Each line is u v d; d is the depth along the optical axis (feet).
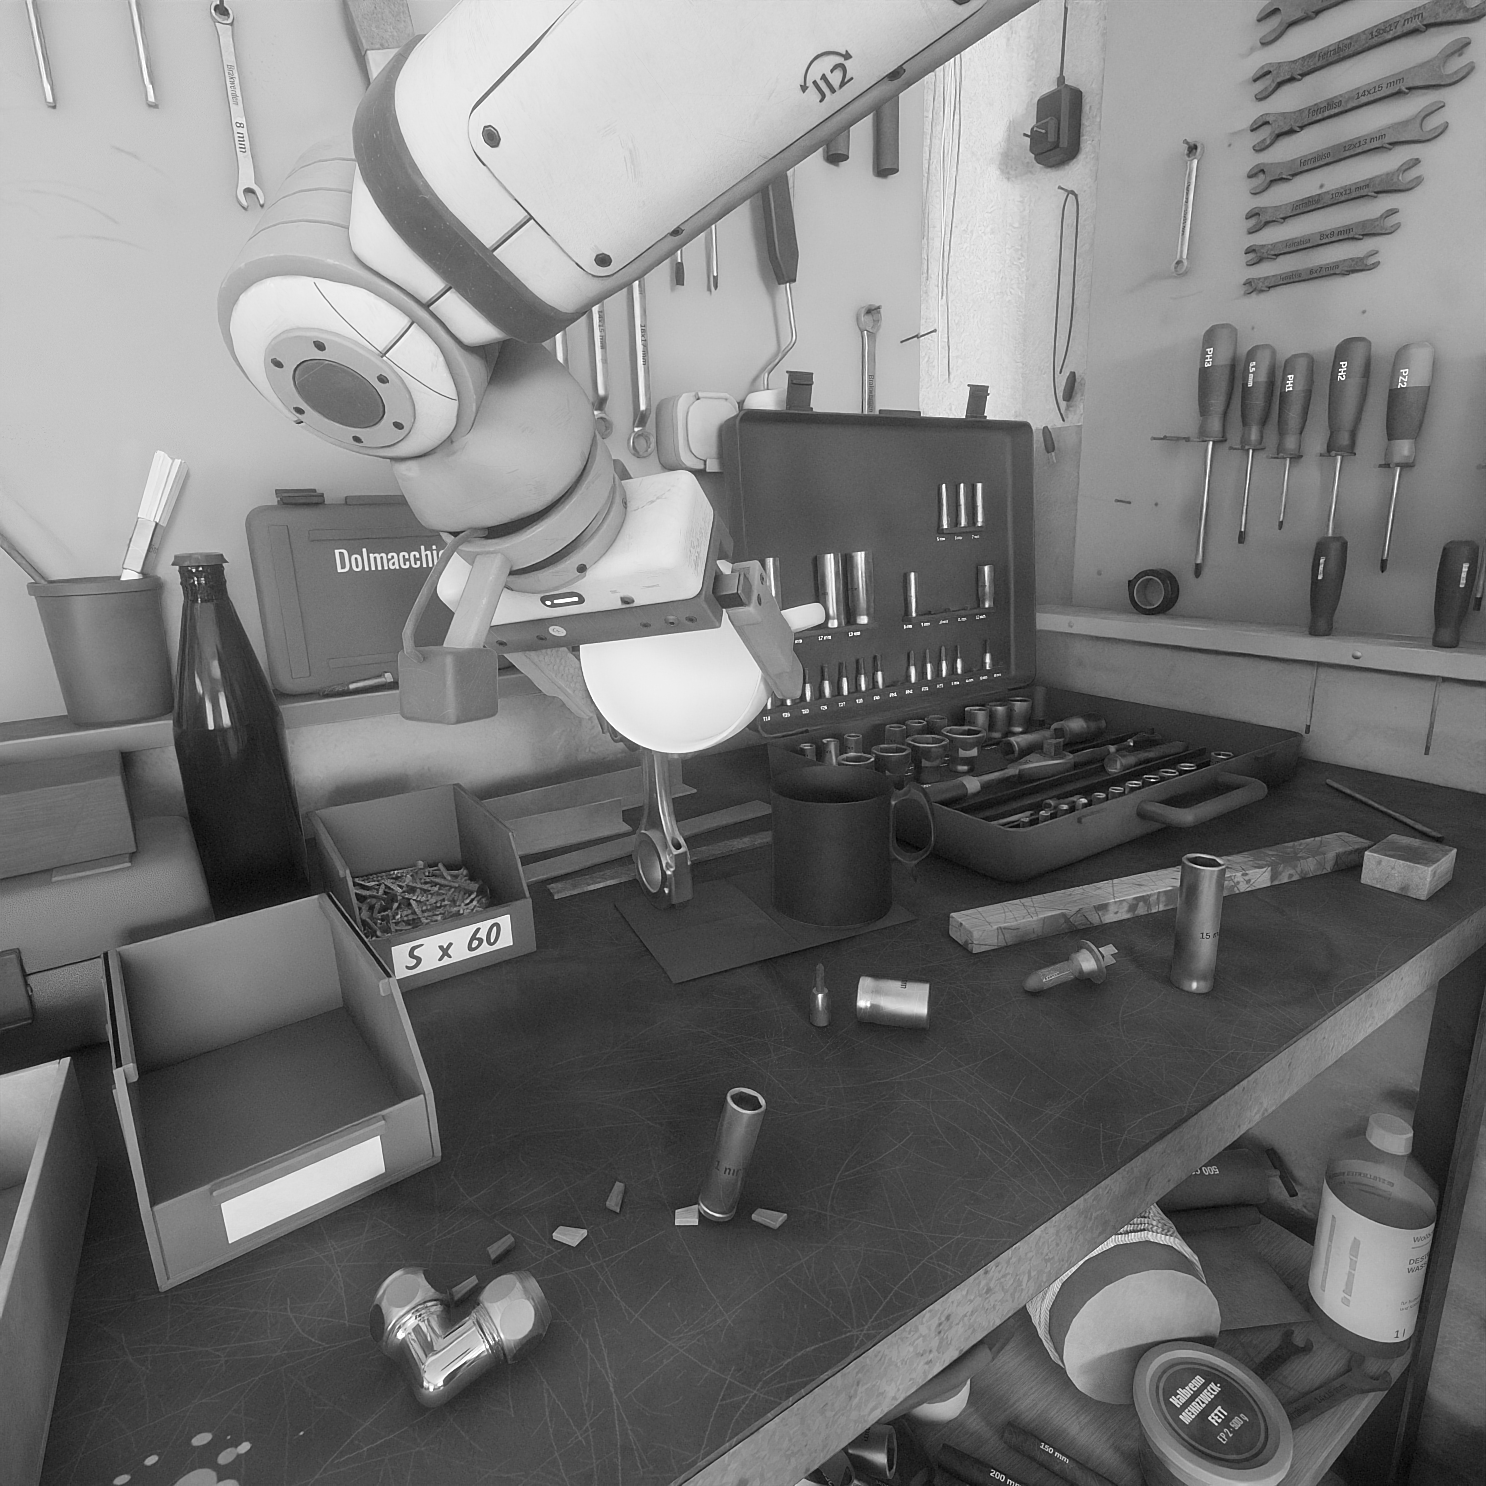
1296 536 2.966
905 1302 1.022
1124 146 3.239
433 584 0.929
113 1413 0.921
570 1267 1.082
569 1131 1.320
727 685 1.604
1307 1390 2.676
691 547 1.089
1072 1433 2.573
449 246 0.694
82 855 1.552
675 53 0.566
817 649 3.113
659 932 1.923
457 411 0.845
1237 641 2.928
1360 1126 3.206
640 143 0.617
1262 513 3.045
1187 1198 3.255
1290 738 2.825
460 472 0.916
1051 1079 1.406
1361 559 2.817
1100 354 3.451
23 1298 0.896
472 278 0.717
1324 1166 3.341
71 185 1.995
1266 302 2.927
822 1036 1.538
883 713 3.167
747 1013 1.615
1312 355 2.840
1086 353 3.608
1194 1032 1.518
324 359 0.774
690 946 1.858
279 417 2.306
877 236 3.267
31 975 1.473
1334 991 1.630
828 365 3.252
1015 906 1.892
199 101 2.094
